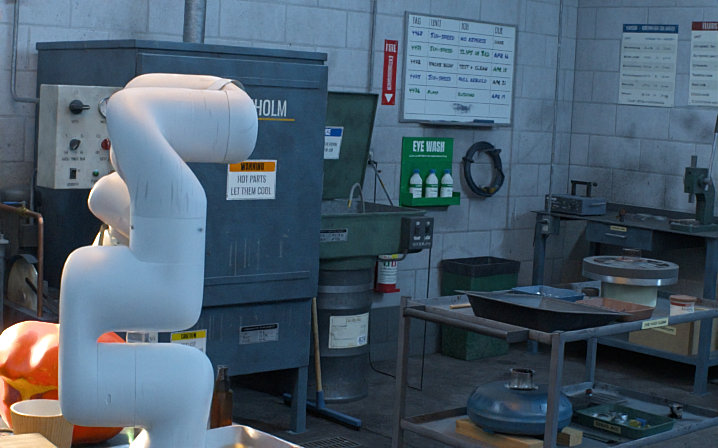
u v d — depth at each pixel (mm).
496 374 6506
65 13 5201
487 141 7088
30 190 4777
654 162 7108
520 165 7307
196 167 4612
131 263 1270
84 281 1251
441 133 6828
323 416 5423
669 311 3669
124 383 1266
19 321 4442
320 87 4972
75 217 4823
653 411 3836
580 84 7524
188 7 5258
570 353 7158
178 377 1282
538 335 3106
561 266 7680
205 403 1299
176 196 1269
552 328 3188
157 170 1265
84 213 4761
